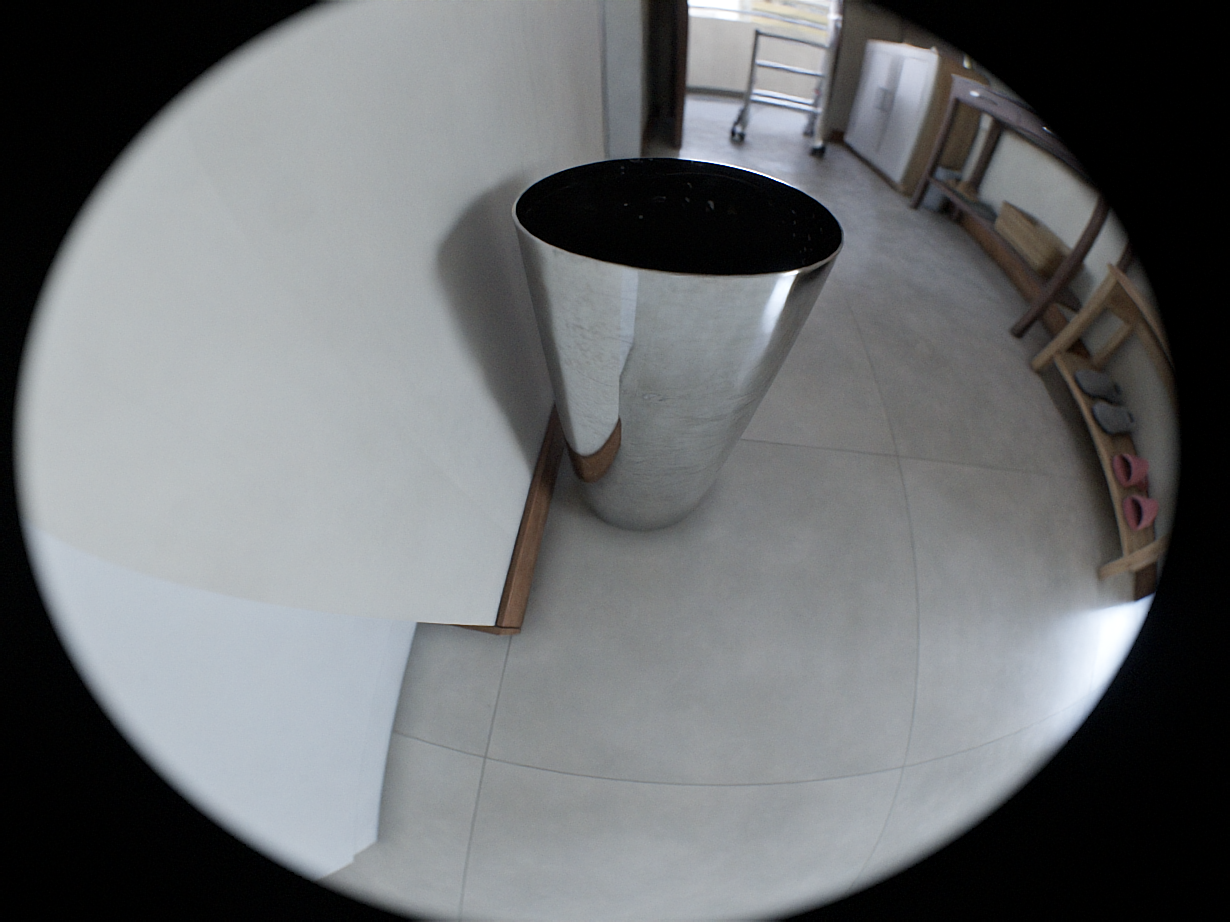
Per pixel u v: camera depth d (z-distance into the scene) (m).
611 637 0.502
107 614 0.110
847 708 0.418
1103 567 0.426
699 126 1.845
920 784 0.318
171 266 0.070
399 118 0.141
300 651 0.285
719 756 0.401
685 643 0.493
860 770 0.359
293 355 0.131
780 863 0.281
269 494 0.127
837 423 0.672
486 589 0.393
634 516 0.510
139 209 0.050
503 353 0.362
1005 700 0.363
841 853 0.269
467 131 0.204
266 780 0.189
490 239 0.285
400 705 0.447
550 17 0.237
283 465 0.134
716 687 0.456
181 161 0.055
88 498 0.054
